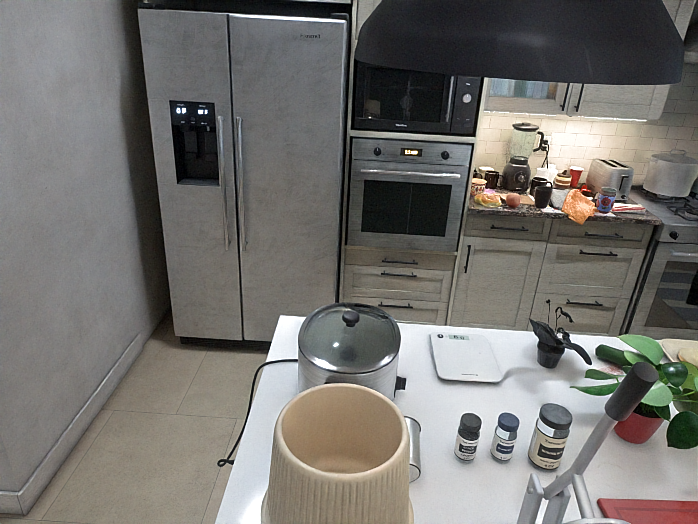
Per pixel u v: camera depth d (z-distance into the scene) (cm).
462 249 279.4
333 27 216.2
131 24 255.5
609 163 291.1
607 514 98.0
